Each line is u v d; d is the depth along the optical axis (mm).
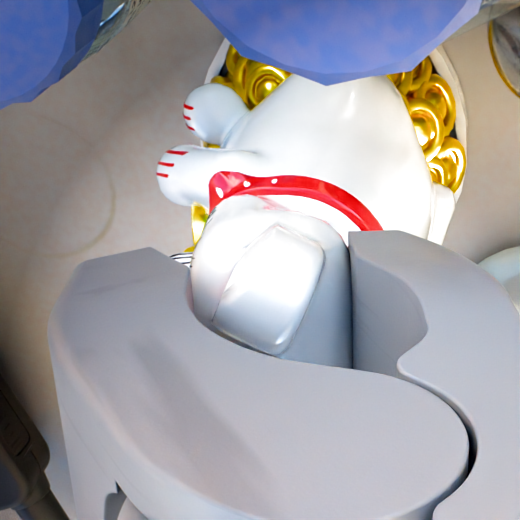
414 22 190
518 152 378
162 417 189
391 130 314
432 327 215
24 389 436
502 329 215
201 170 296
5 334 424
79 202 396
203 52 368
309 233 263
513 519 170
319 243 261
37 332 423
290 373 200
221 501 171
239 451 181
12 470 412
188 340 209
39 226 402
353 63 194
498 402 195
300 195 286
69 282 243
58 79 285
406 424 189
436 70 363
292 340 253
